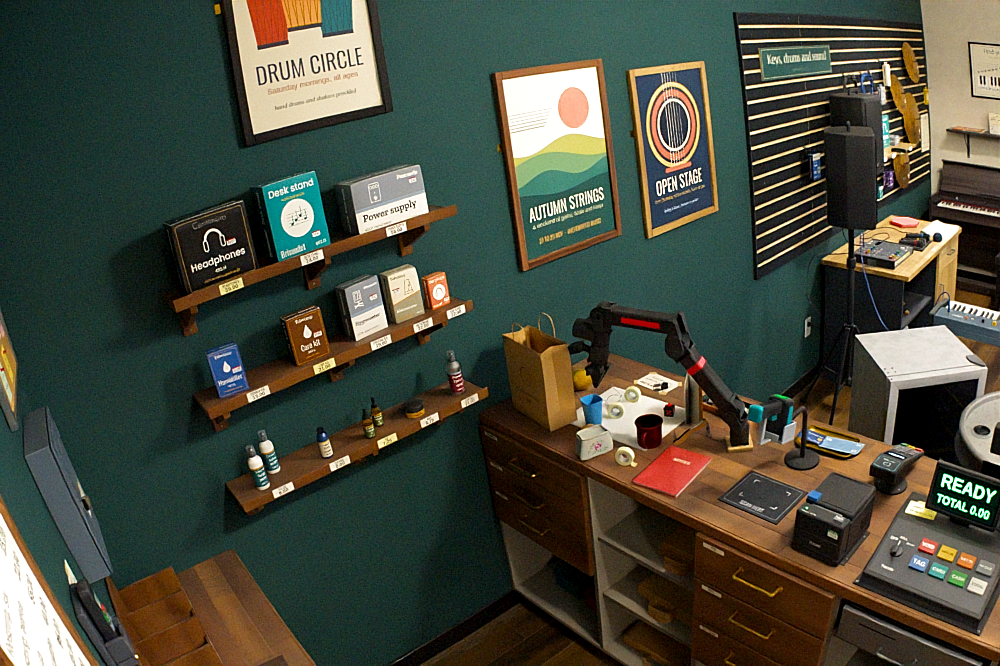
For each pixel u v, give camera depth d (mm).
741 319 3482
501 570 2774
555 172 2489
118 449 1729
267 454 1950
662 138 2809
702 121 2955
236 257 1706
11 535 721
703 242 3140
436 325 2172
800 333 3954
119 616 1436
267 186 1721
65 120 1458
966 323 2710
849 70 3799
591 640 2467
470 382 2465
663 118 2789
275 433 2038
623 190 2739
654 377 2554
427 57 2079
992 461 1820
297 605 2200
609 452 2148
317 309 1910
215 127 1727
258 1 1696
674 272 3047
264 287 1925
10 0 1264
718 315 3337
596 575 2273
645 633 2401
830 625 1488
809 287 3918
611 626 2408
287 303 1981
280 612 2162
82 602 993
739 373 3581
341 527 2253
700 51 2875
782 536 1635
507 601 2820
